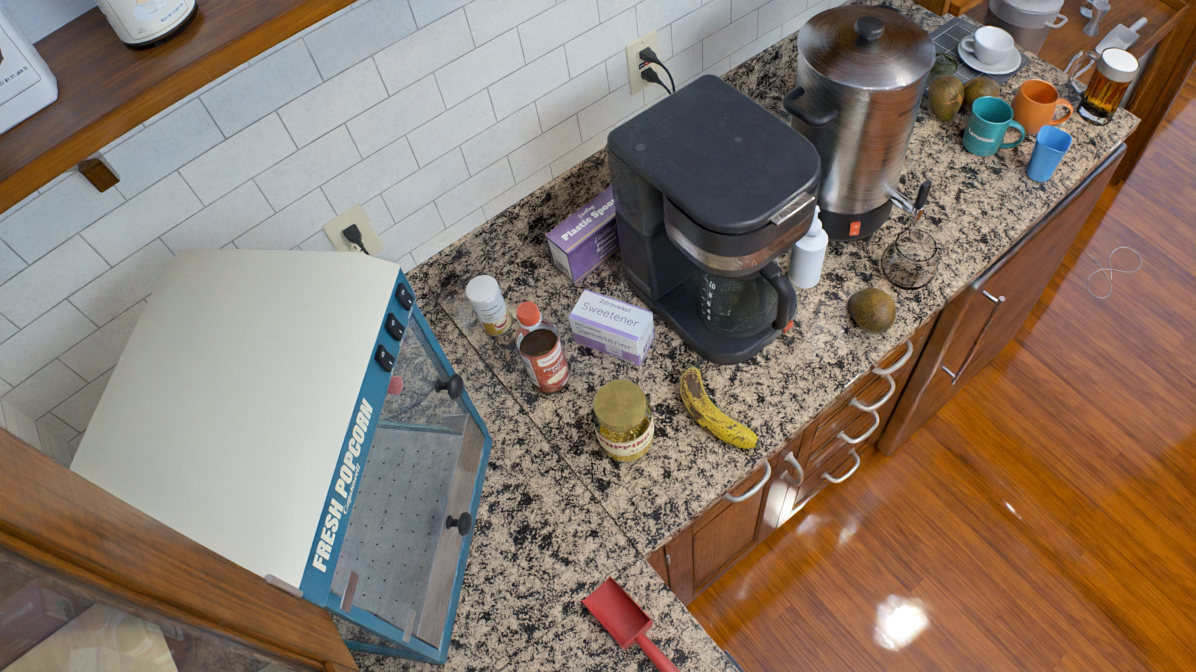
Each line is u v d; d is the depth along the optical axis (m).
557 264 1.385
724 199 0.972
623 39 1.271
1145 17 1.830
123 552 0.335
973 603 1.827
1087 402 2.082
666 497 1.146
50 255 0.867
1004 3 1.651
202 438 0.710
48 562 0.276
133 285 0.977
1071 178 1.398
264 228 1.063
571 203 1.460
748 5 1.414
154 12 0.633
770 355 1.260
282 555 0.649
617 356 1.284
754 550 1.975
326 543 0.689
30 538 0.269
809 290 1.322
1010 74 1.571
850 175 1.184
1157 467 1.947
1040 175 1.380
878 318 1.203
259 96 0.925
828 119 1.073
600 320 1.236
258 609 0.455
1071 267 2.340
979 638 1.778
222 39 0.648
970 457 2.041
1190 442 1.971
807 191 0.976
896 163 1.186
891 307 1.205
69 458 1.035
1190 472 1.924
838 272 1.336
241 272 0.823
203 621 0.378
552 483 1.178
